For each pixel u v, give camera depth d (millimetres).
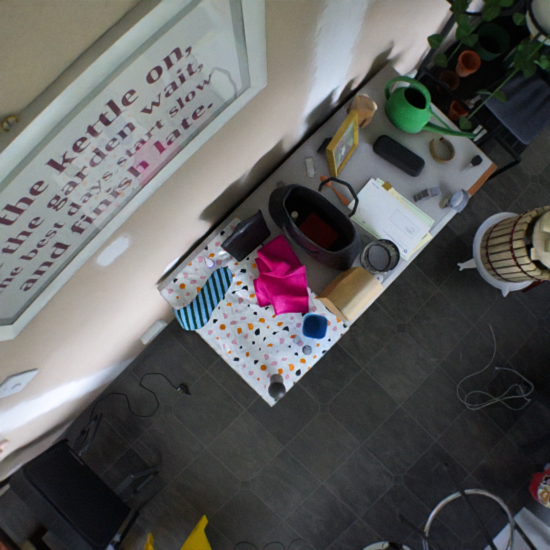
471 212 2099
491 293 2070
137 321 1444
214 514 1998
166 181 737
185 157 676
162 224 895
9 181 397
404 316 2064
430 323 2061
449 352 2051
